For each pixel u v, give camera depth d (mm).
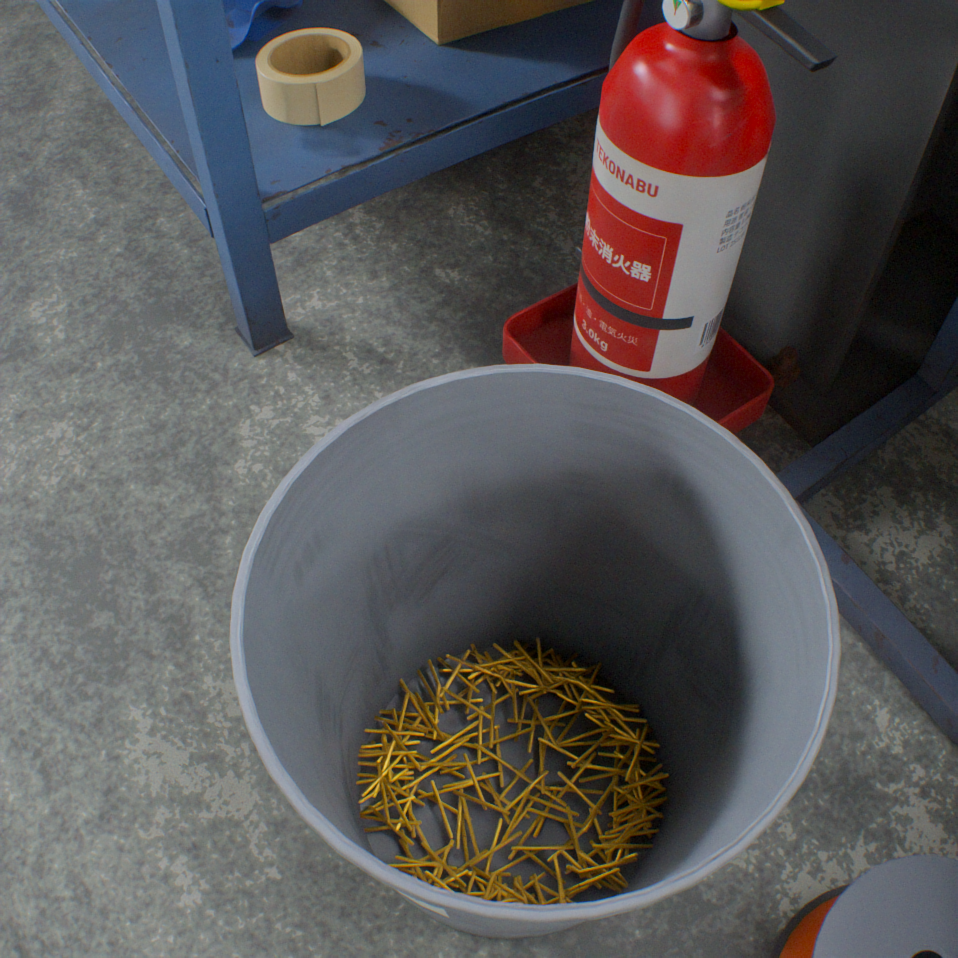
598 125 690
